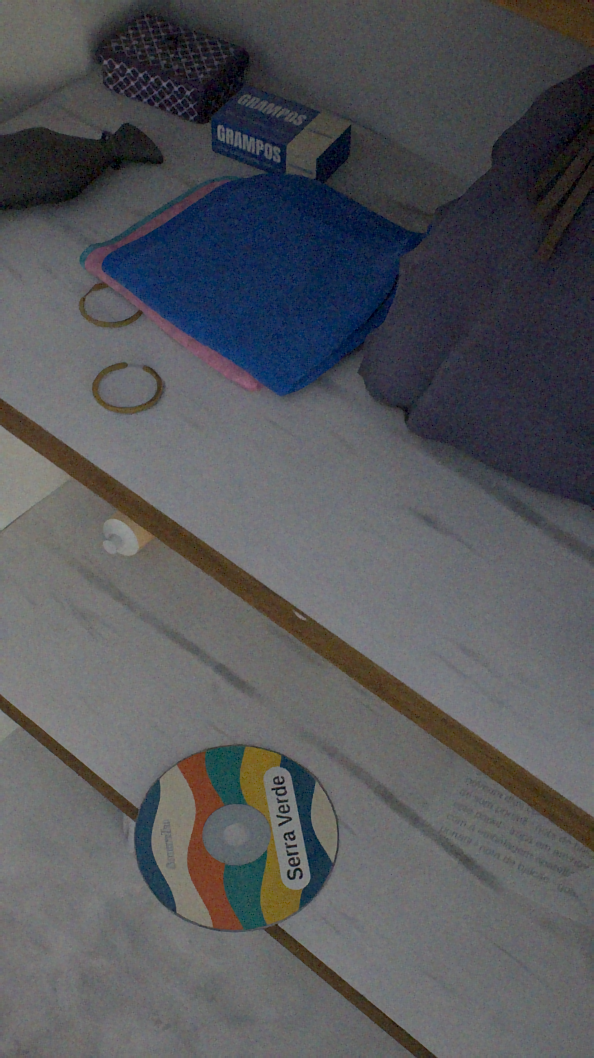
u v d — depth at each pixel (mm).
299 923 801
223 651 918
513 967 788
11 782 1110
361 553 588
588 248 542
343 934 797
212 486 609
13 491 964
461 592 577
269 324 649
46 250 705
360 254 682
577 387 565
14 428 646
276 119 744
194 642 922
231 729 881
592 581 582
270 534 593
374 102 765
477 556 589
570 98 533
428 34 712
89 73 807
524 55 681
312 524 597
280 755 867
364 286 666
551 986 782
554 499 610
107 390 644
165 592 947
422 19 709
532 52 676
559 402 575
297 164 735
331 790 855
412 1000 774
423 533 596
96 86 797
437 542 593
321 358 642
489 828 842
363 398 646
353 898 811
